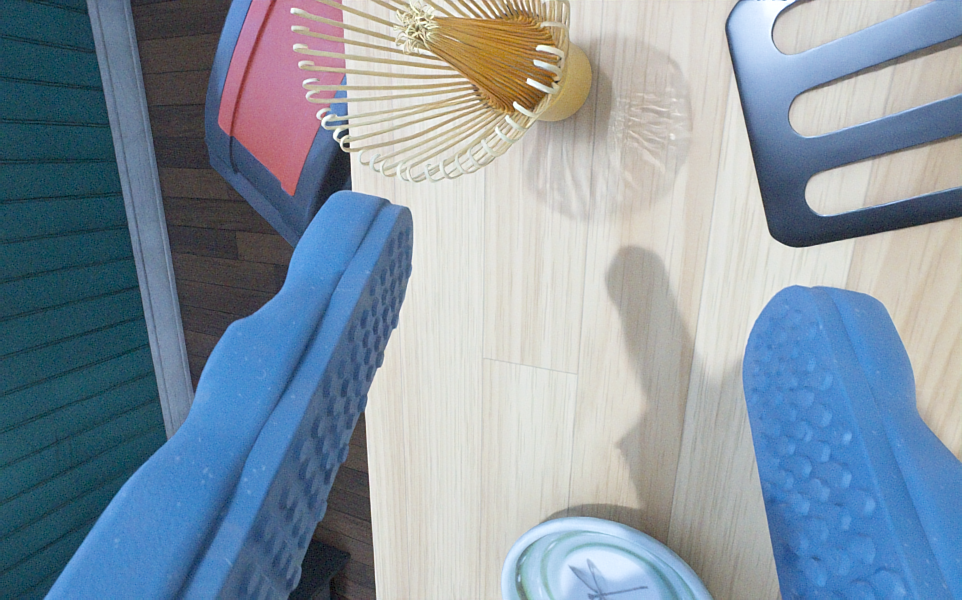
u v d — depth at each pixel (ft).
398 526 0.986
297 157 2.306
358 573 5.390
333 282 0.230
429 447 0.905
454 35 0.387
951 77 0.514
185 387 5.657
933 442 0.199
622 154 0.655
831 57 0.533
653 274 0.677
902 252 0.564
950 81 0.515
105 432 4.937
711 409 0.691
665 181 0.642
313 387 0.192
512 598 0.824
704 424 0.700
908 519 0.178
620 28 0.619
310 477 0.202
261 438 0.177
